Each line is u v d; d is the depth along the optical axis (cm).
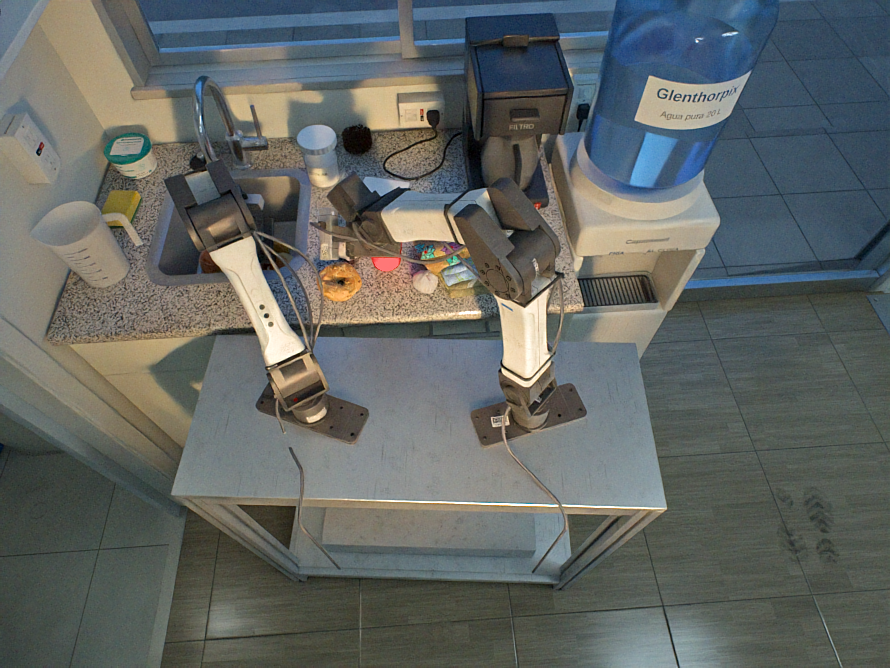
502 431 92.6
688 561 170.3
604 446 95.5
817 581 166.7
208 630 162.2
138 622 163.6
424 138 141.5
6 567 172.5
